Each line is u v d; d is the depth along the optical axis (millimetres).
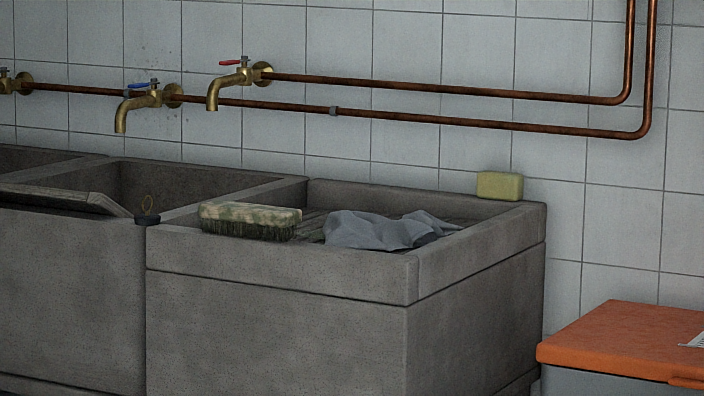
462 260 2665
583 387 2592
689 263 2886
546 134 2980
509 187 2983
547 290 3027
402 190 3095
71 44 3476
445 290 2619
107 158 3417
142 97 3260
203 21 3304
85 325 2813
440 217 3052
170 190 3348
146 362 2752
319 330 2574
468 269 2691
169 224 2780
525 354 2969
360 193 3134
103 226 2751
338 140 3194
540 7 2947
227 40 3283
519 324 2927
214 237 2646
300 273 2574
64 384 2865
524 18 2966
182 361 2714
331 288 2551
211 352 2682
